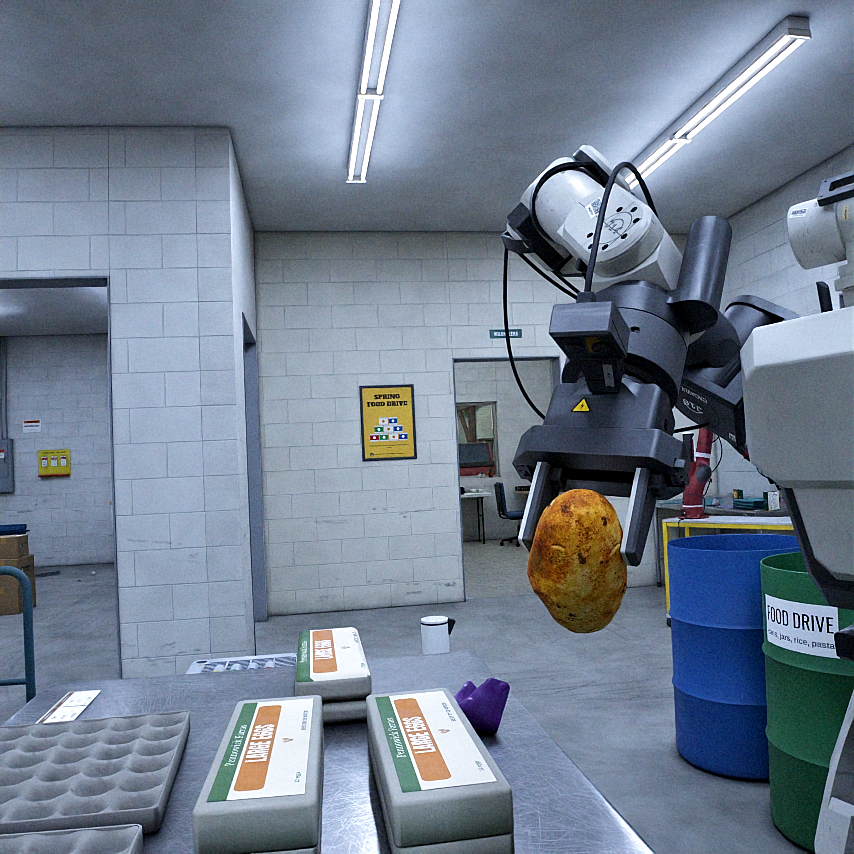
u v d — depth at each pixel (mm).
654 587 6602
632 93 4132
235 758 717
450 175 5259
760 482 6186
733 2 3274
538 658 4479
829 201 664
